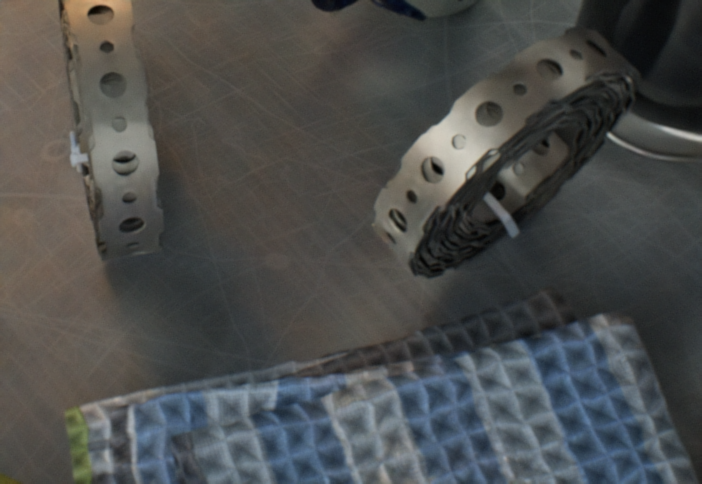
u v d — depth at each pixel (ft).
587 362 1.523
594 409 1.508
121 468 1.493
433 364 1.535
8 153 1.725
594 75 1.481
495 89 1.458
